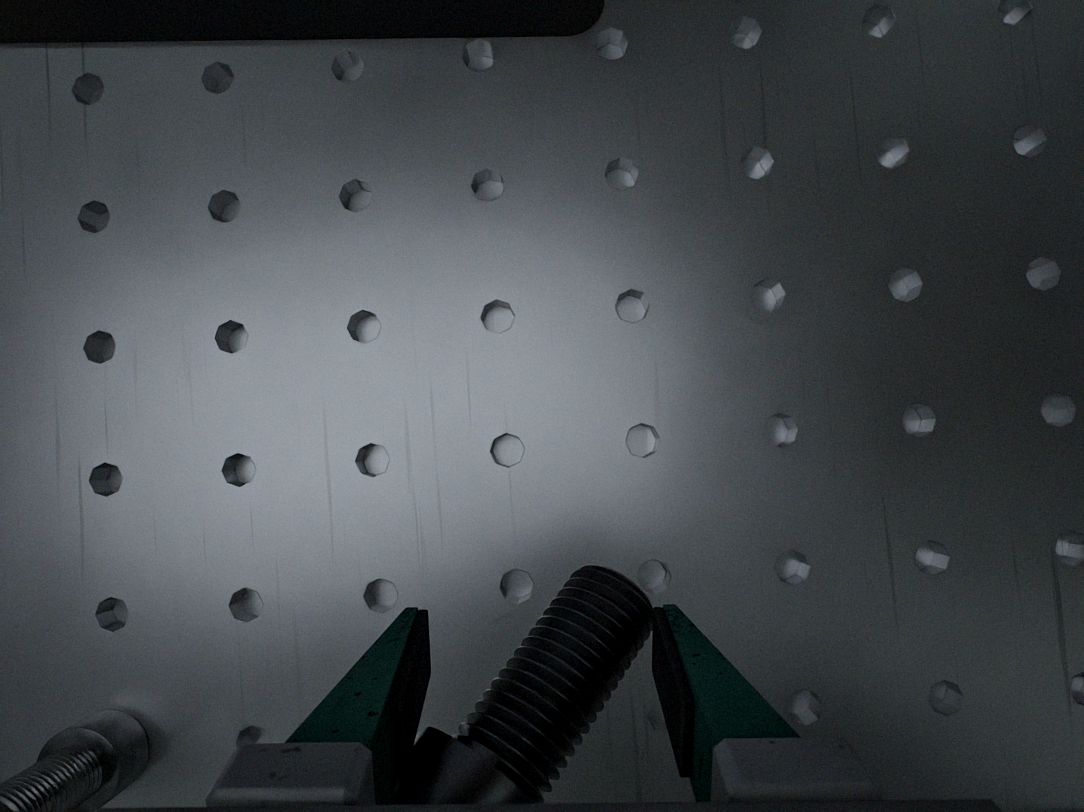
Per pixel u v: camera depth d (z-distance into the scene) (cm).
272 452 29.8
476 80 30.3
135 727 29.1
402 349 29.9
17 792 23.7
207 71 30.9
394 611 29.4
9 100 30.8
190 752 29.4
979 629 28.8
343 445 29.8
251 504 29.8
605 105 30.1
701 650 13.6
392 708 12.4
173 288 30.3
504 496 29.5
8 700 29.7
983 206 29.5
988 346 29.3
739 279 29.7
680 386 29.5
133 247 30.4
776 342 29.5
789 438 30.0
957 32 29.9
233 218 31.6
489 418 29.7
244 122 30.5
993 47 29.8
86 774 26.5
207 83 31.2
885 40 30.0
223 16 30.3
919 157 29.7
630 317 30.9
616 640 14.9
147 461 30.0
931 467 29.1
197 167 30.5
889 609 28.9
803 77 30.0
